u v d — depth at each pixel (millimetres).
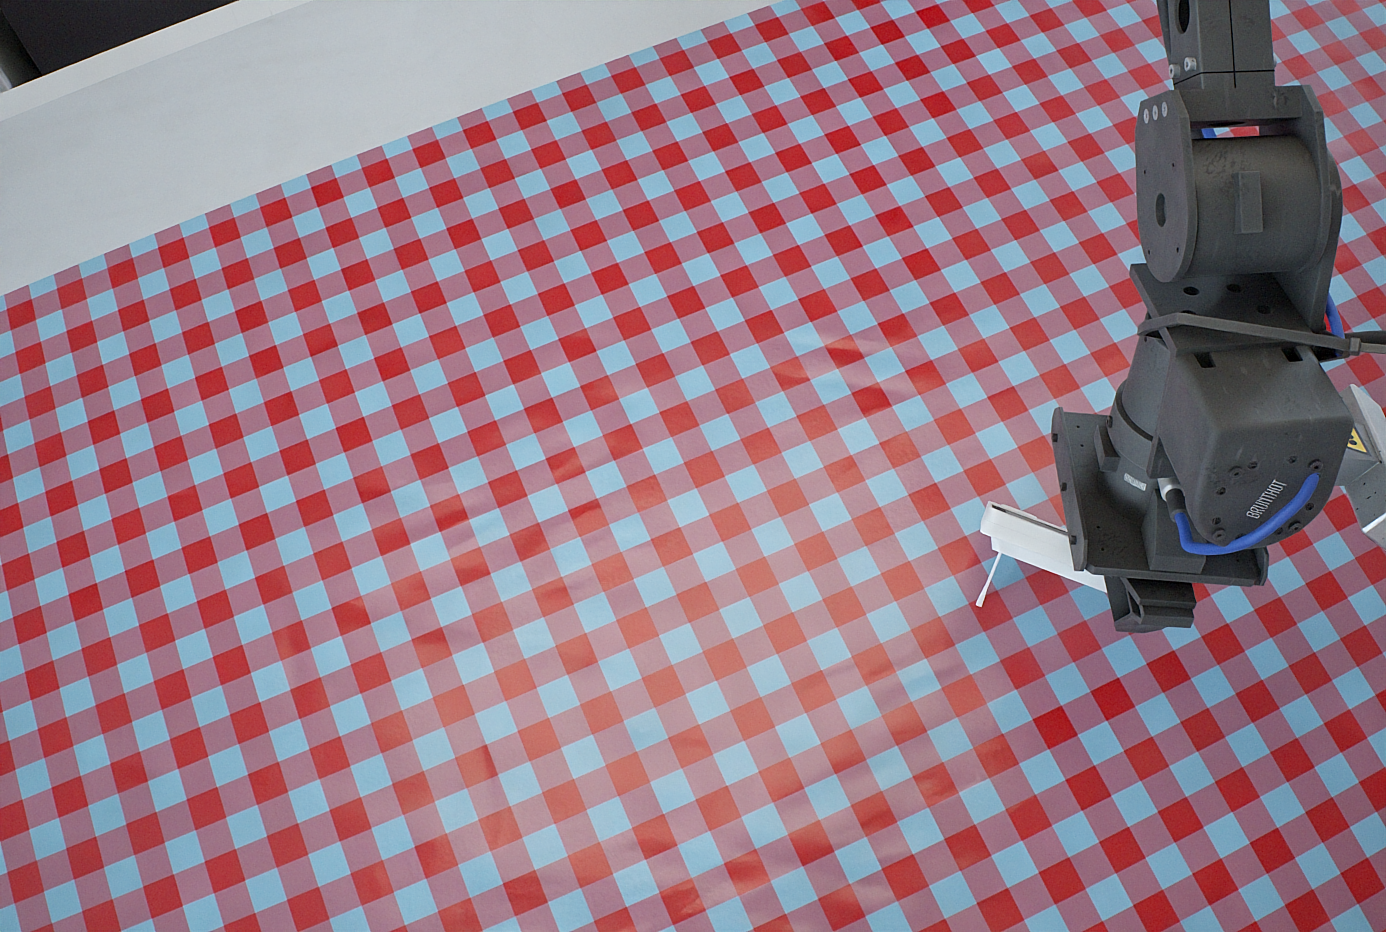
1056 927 674
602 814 711
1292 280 553
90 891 700
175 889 700
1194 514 532
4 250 893
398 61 950
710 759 722
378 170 906
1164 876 683
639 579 769
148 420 828
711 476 795
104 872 705
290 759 730
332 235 884
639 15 959
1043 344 826
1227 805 697
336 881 700
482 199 891
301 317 856
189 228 892
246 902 696
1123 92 911
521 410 820
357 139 920
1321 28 934
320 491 801
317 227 887
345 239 882
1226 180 511
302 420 823
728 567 770
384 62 950
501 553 779
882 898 685
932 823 701
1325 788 698
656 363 830
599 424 813
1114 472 624
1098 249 855
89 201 908
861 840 699
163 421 827
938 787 709
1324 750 707
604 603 763
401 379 833
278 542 788
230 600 773
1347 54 922
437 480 801
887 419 807
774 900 687
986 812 702
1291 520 536
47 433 827
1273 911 671
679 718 732
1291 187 510
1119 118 901
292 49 961
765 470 796
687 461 800
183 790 724
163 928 691
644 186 890
